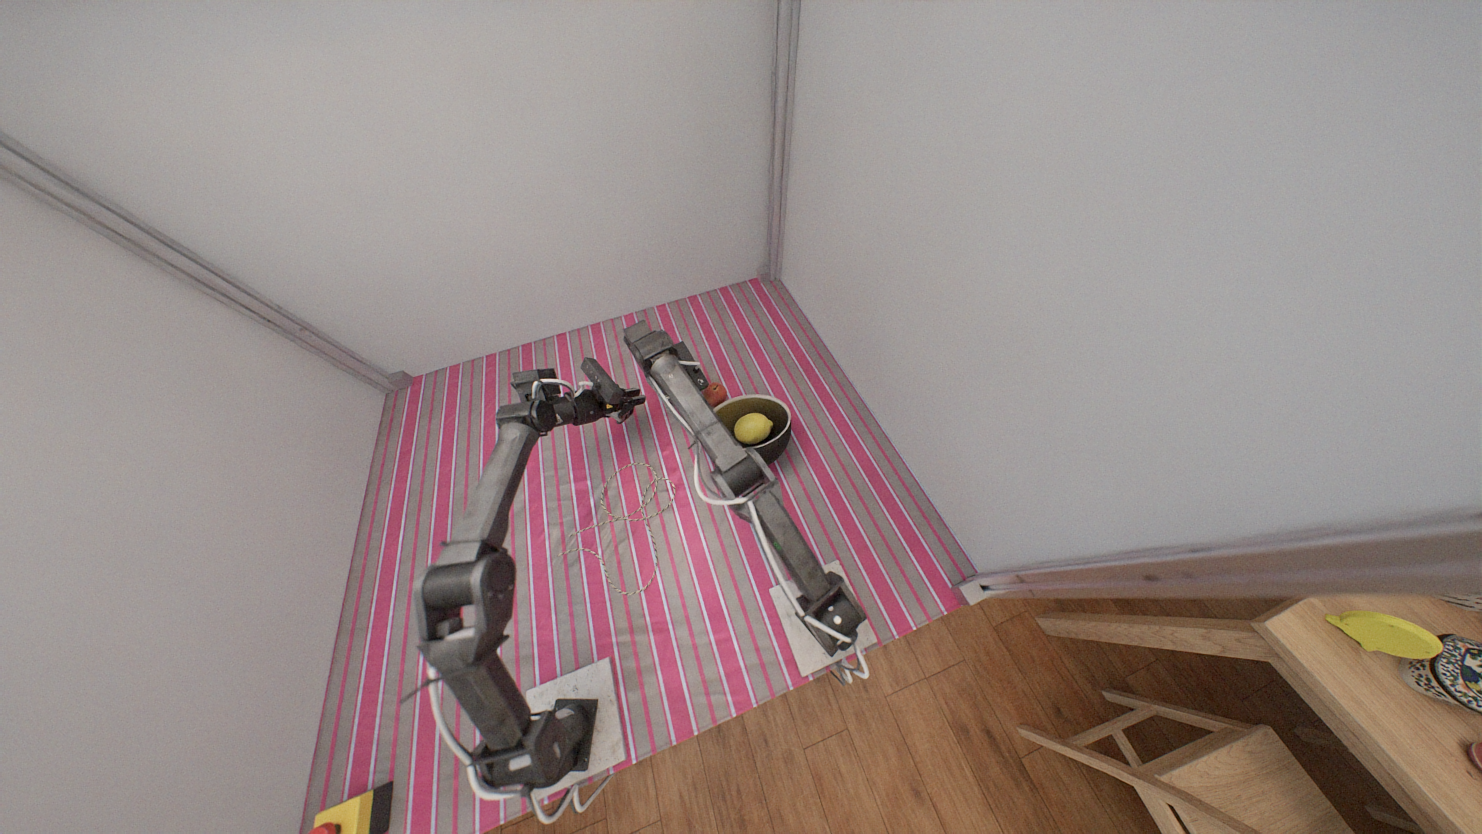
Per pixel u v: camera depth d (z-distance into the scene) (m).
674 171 0.765
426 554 0.701
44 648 0.360
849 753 1.159
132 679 0.407
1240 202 0.233
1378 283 0.196
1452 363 0.183
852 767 1.140
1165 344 0.296
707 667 0.588
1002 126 0.358
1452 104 0.162
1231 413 0.271
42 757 0.339
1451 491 0.195
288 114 0.500
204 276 0.588
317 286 0.693
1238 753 0.797
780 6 0.579
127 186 0.496
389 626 0.635
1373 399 0.210
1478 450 0.184
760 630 0.614
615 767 0.525
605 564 0.680
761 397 0.767
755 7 0.590
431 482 0.785
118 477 0.448
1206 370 0.277
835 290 0.808
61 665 0.366
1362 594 0.217
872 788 1.112
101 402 0.454
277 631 0.552
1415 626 0.591
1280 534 0.266
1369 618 0.627
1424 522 0.200
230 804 0.445
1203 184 0.246
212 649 0.478
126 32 0.401
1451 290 0.177
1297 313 0.226
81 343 0.453
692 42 0.599
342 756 0.540
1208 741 0.850
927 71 0.414
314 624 0.603
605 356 0.962
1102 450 0.374
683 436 0.822
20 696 0.339
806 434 0.812
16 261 0.422
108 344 0.477
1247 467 0.273
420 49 0.498
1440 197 0.172
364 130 0.543
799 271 0.957
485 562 0.370
